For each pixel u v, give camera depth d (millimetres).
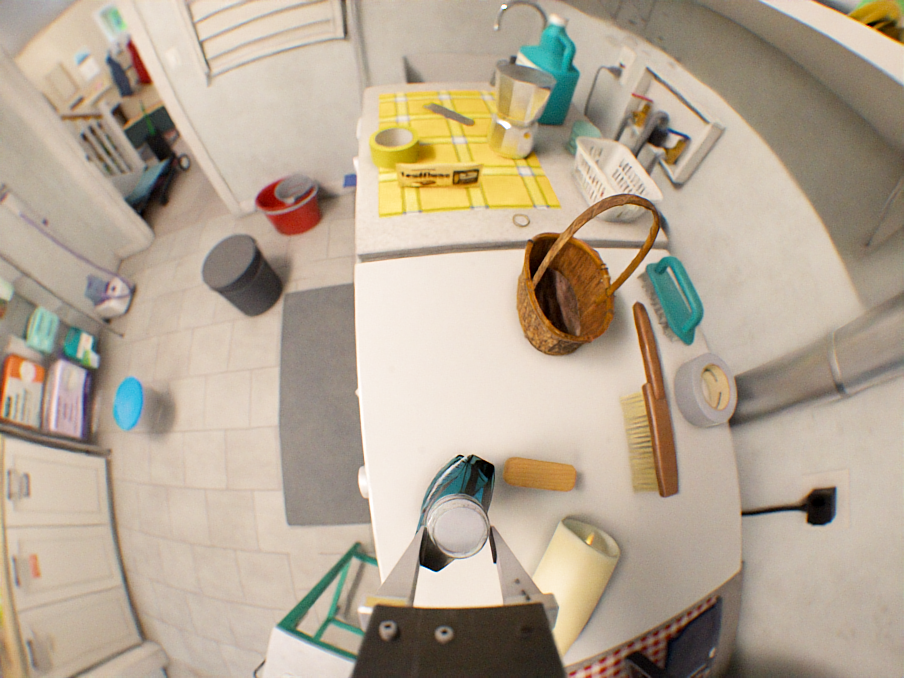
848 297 191
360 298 451
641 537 349
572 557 277
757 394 352
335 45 877
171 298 1486
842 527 154
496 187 545
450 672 62
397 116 627
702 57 297
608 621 304
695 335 464
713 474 380
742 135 316
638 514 361
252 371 1372
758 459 405
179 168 1951
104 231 1261
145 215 1747
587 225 528
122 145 1277
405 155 525
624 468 383
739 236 415
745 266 417
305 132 1295
